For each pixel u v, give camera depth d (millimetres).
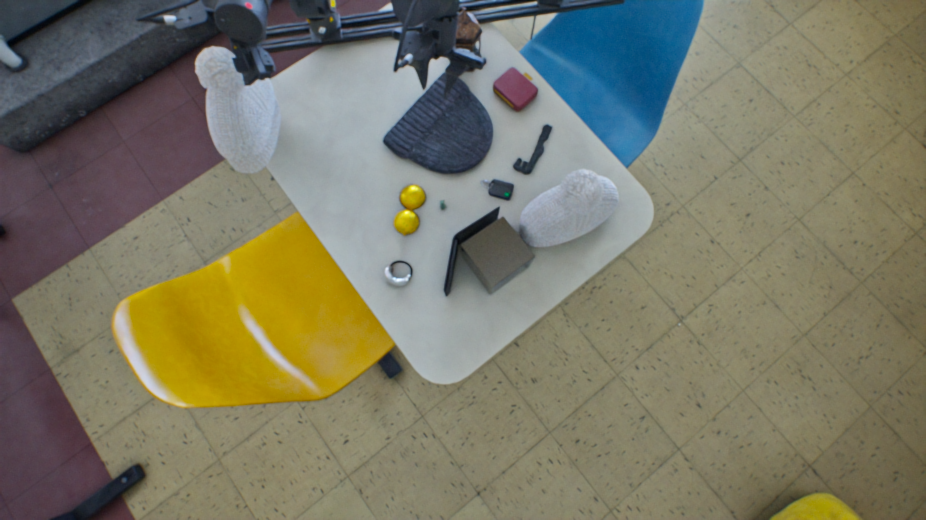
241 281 1268
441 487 1580
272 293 1290
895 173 1854
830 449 1614
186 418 1628
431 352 962
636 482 1586
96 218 1796
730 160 1864
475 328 974
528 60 1443
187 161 1853
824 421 1635
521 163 1061
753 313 1722
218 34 1989
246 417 1630
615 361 1680
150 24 1781
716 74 1955
